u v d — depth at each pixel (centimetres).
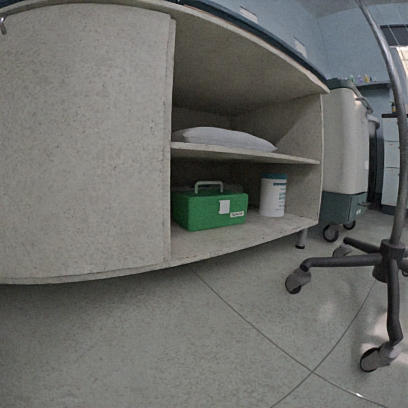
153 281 45.8
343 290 36.0
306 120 63.2
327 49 169.7
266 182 68.8
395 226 25.6
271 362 21.1
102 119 24.9
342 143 58.7
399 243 25.4
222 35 33.6
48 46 18.1
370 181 139.1
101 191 26.3
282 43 39.6
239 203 58.2
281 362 20.6
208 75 54.9
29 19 14.0
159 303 37.2
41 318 25.3
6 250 19.4
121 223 28.4
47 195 22.4
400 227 24.4
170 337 27.7
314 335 24.8
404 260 22.5
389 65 20.1
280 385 16.2
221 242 44.8
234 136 58.7
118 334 26.9
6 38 12.8
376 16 76.6
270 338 26.4
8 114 17.5
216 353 24.2
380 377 7.9
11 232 19.8
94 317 30.1
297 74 46.8
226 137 56.9
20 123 18.9
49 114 20.9
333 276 43.3
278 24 124.1
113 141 26.2
